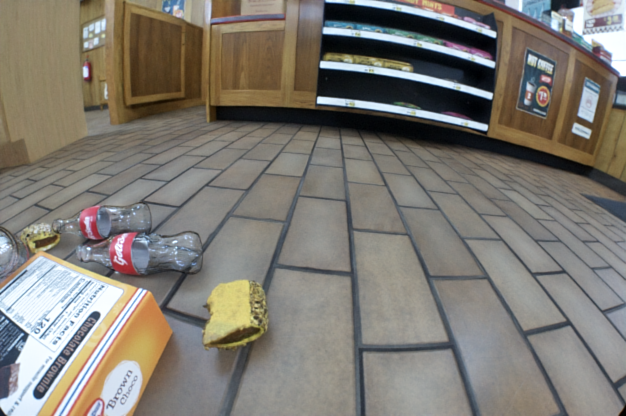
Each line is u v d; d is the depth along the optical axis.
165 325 0.164
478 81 1.010
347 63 0.931
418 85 1.093
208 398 0.127
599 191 0.797
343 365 0.167
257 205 0.417
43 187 0.389
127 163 0.580
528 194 0.593
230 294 0.198
